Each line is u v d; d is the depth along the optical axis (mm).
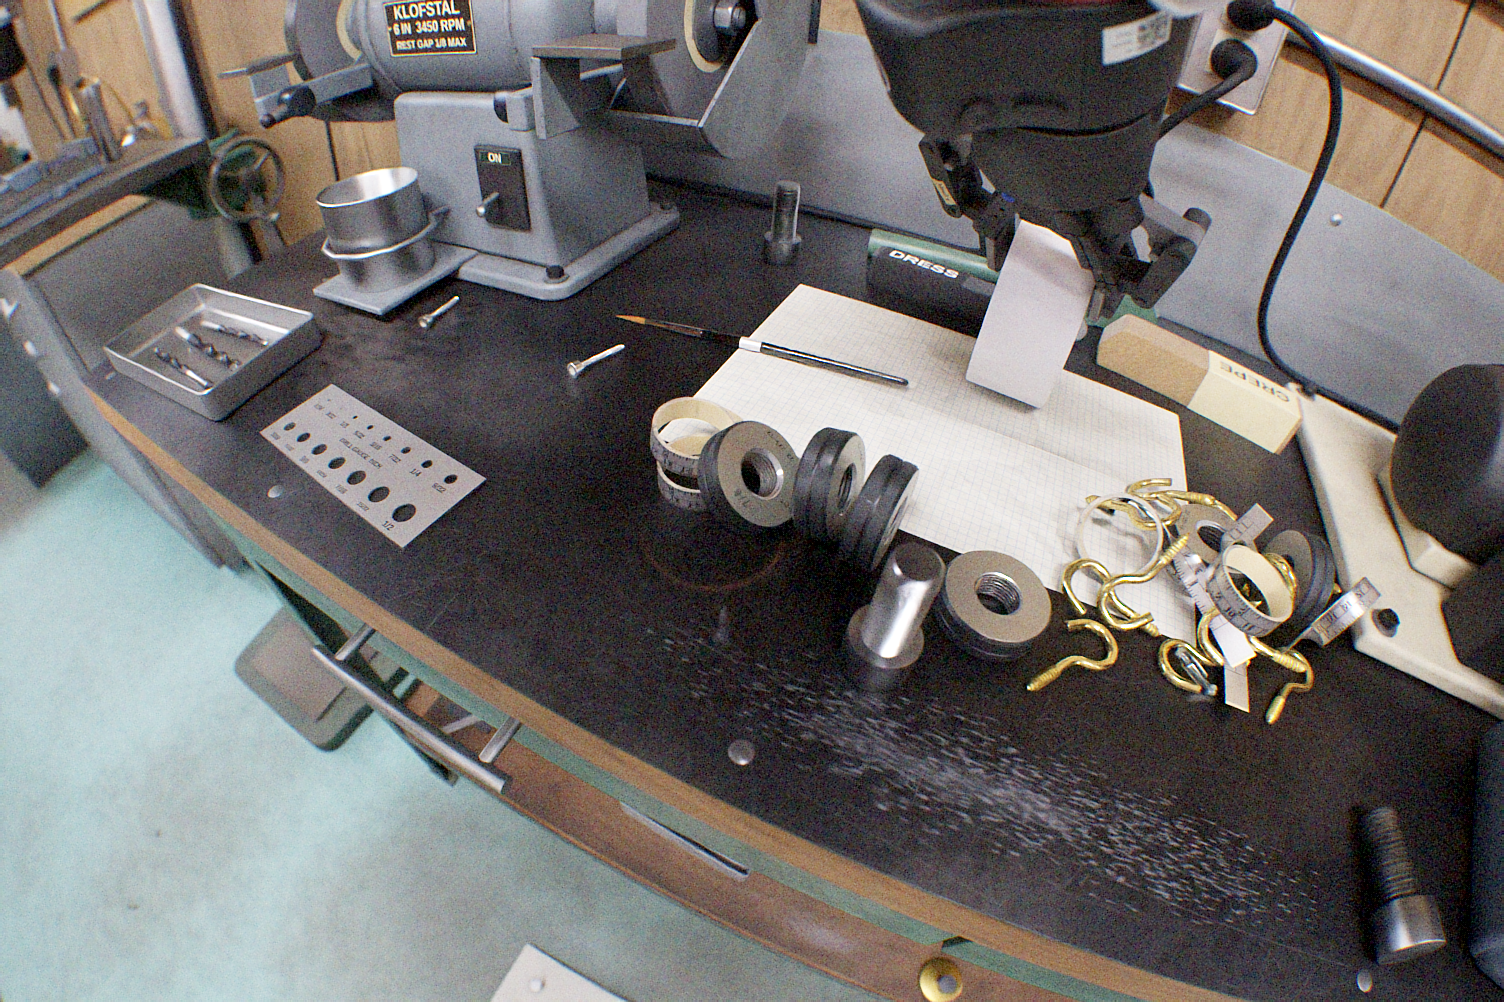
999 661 251
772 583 276
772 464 290
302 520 284
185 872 846
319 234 527
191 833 896
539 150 379
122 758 960
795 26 349
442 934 865
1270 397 358
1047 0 121
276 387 357
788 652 253
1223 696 243
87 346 756
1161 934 177
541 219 408
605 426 341
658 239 511
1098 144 172
